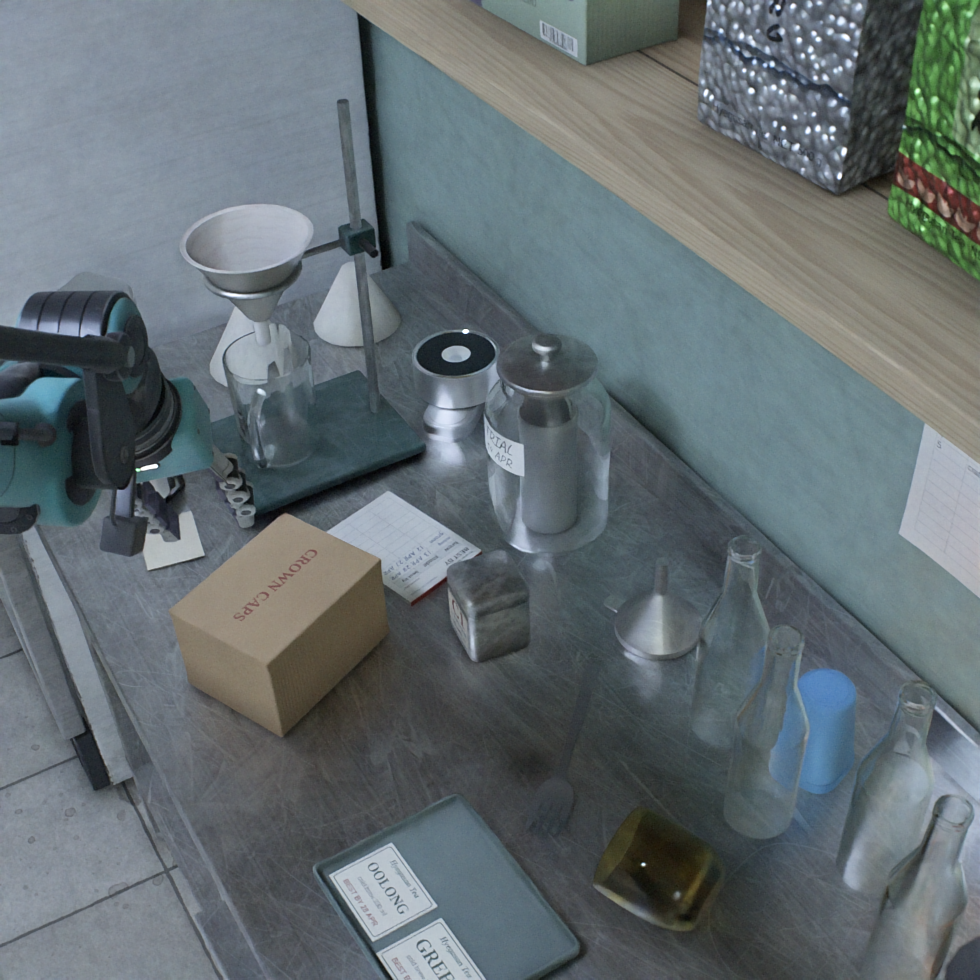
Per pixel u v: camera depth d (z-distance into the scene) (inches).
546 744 49.21
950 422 27.72
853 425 46.29
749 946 42.85
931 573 45.44
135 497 39.53
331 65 68.19
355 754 49.13
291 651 48.18
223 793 47.98
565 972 42.42
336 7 66.48
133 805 89.86
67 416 29.02
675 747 48.90
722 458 54.50
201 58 64.42
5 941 82.25
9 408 27.22
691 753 48.68
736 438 53.06
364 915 43.91
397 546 56.77
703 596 54.43
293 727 50.13
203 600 49.54
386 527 57.65
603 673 51.62
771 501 52.51
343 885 44.78
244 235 56.37
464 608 50.59
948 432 27.89
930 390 27.95
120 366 27.94
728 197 33.99
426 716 50.34
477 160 63.65
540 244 61.29
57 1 59.30
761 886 44.48
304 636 48.50
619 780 47.91
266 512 58.65
